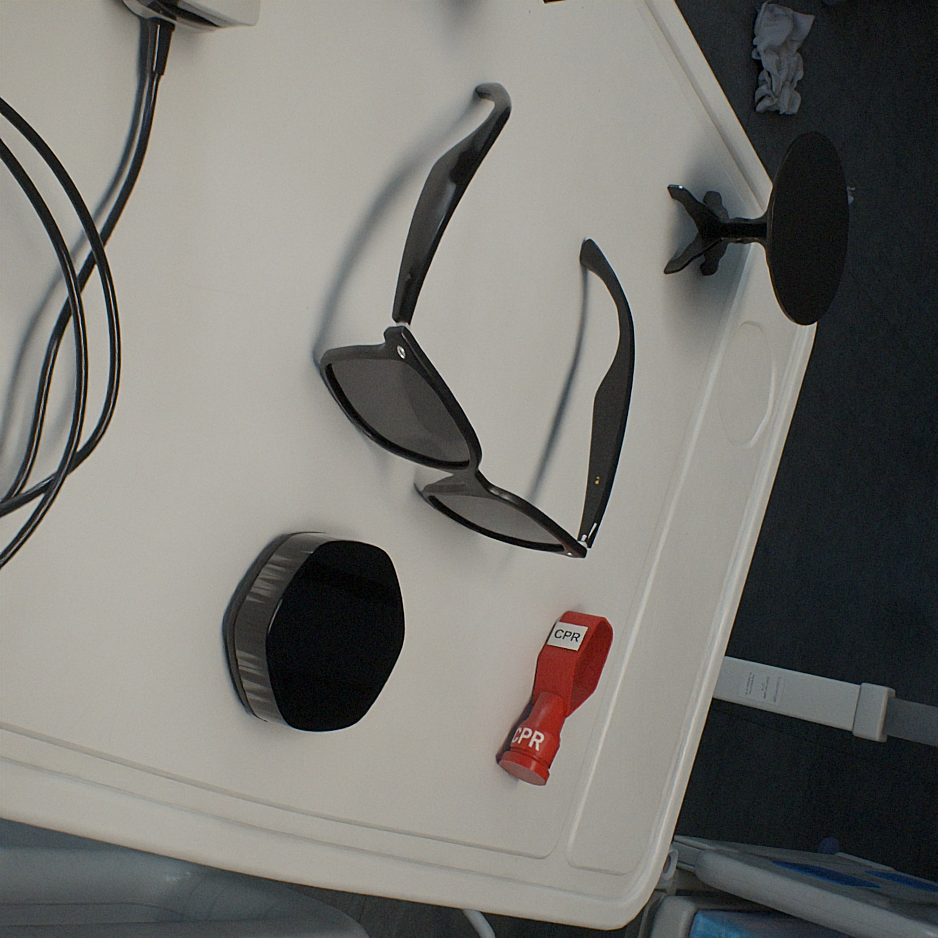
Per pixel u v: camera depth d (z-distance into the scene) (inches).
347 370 16.06
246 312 15.44
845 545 134.24
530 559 20.99
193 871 25.26
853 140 124.03
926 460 152.90
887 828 156.30
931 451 154.07
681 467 25.07
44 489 12.26
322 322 16.50
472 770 20.32
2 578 13.16
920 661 159.69
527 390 20.40
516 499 17.00
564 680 21.09
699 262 24.58
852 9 120.37
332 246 16.50
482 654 20.19
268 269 15.65
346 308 16.84
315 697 15.95
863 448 135.40
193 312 14.79
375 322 17.32
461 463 16.53
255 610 15.34
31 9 12.72
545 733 20.64
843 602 135.60
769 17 103.16
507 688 20.86
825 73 116.99
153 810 15.02
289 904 24.11
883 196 132.09
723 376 26.12
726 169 25.23
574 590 22.21
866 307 131.64
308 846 17.30
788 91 106.30
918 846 167.77
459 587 19.51
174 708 15.21
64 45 13.06
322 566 15.79
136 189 13.97
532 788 21.81
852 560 136.40
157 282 14.33
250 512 15.85
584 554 18.61
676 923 63.15
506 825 21.28
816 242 22.64
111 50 13.52
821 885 60.95
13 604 13.30
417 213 15.80
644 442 23.62
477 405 19.37
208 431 15.16
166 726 15.14
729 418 26.55
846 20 119.52
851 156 124.06
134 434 14.30
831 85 118.37
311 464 16.63
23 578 13.36
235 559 15.73
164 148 14.21
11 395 13.01
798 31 107.53
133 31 13.71
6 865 22.23
